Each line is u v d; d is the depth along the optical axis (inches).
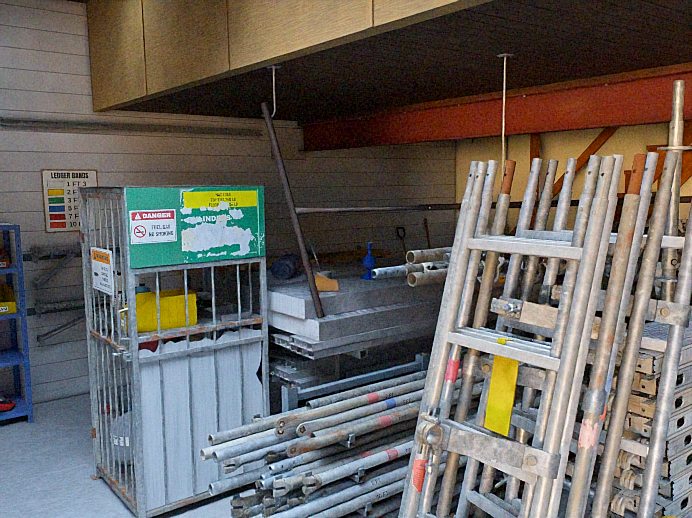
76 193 213.53
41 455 171.66
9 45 198.35
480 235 82.56
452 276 83.05
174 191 131.64
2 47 197.27
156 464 135.69
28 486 154.33
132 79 184.22
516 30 108.59
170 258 132.37
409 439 120.84
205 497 142.58
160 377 133.96
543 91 171.04
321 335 138.28
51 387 214.48
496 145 303.36
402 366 144.51
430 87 173.22
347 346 142.87
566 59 135.94
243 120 249.06
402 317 152.66
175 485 138.80
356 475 110.05
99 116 216.17
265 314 147.79
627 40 118.39
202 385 140.59
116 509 142.64
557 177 278.94
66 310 214.93
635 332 71.74
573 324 66.38
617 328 71.62
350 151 282.44
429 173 313.45
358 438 117.45
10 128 200.38
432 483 81.38
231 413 145.67
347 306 147.33
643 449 72.67
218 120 242.65
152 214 129.22
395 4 96.74
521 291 87.25
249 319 145.99
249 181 252.99
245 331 146.00
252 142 252.30
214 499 146.26
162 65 166.75
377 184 293.67
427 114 209.08
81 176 214.03
